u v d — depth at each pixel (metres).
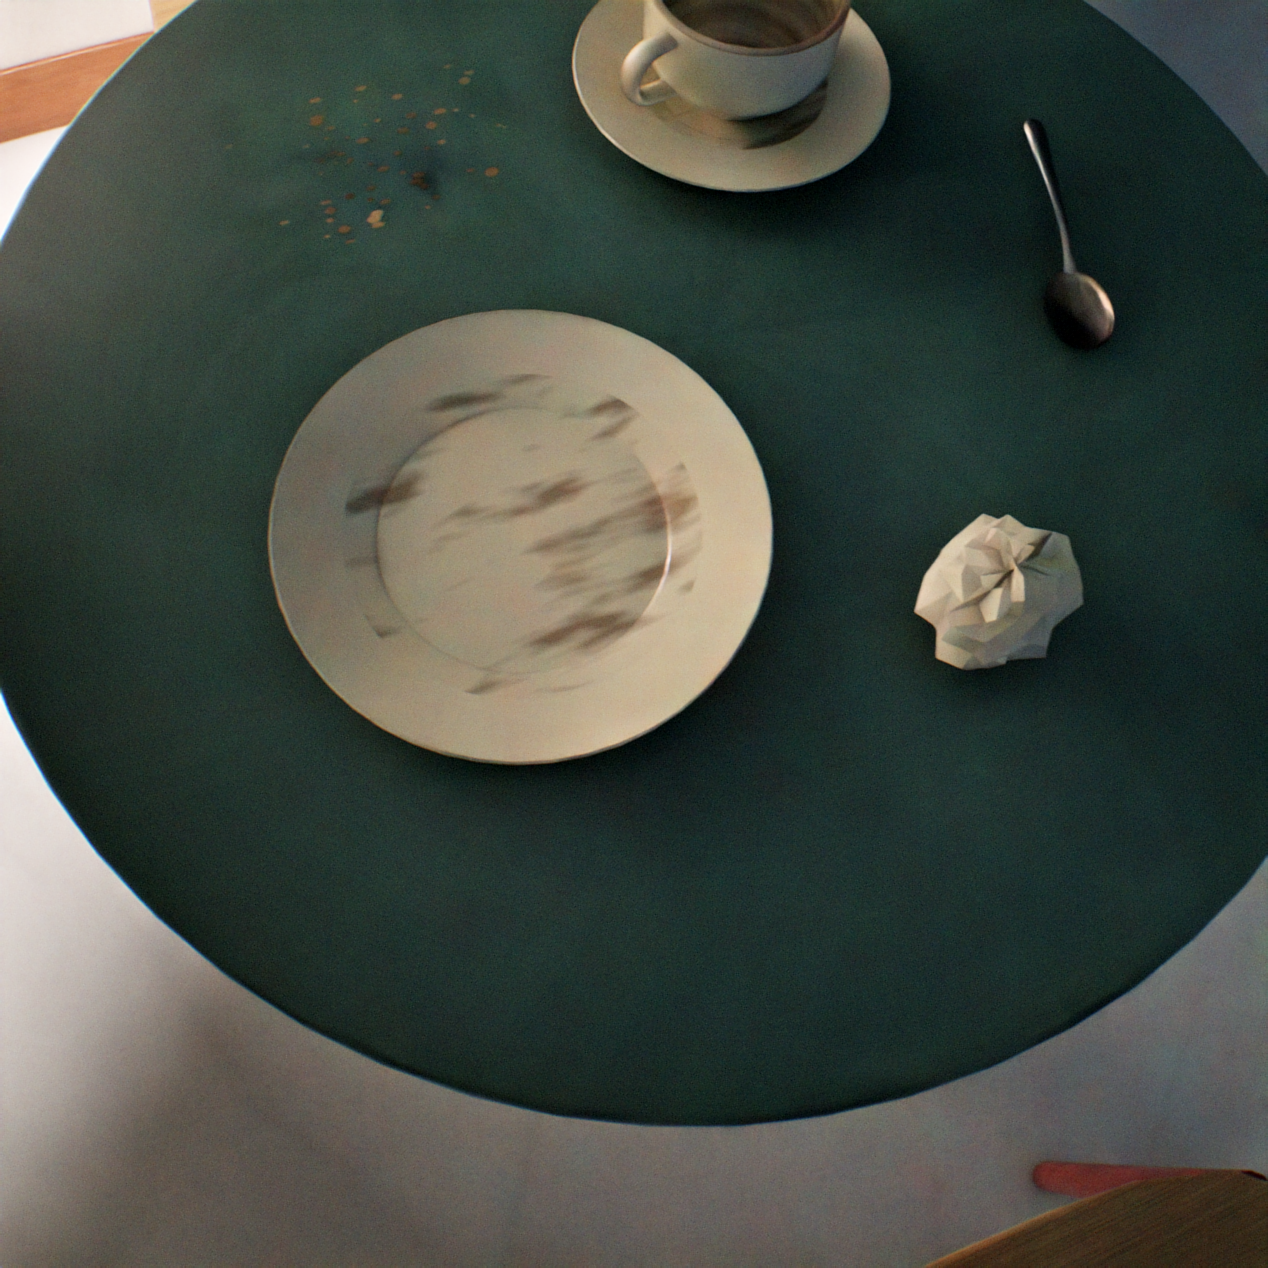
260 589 0.470
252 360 0.515
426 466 0.509
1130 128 0.716
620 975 0.441
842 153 0.633
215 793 0.429
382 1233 0.934
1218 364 0.651
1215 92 1.869
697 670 0.489
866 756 0.507
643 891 0.458
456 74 0.615
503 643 0.484
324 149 0.574
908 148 0.667
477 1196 0.972
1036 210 0.669
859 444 0.576
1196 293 0.670
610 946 0.445
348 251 0.552
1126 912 0.503
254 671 0.455
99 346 0.497
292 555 0.465
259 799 0.433
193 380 0.503
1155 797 0.530
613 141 0.599
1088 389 0.623
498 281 0.566
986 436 0.595
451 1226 0.953
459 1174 0.976
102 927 0.982
